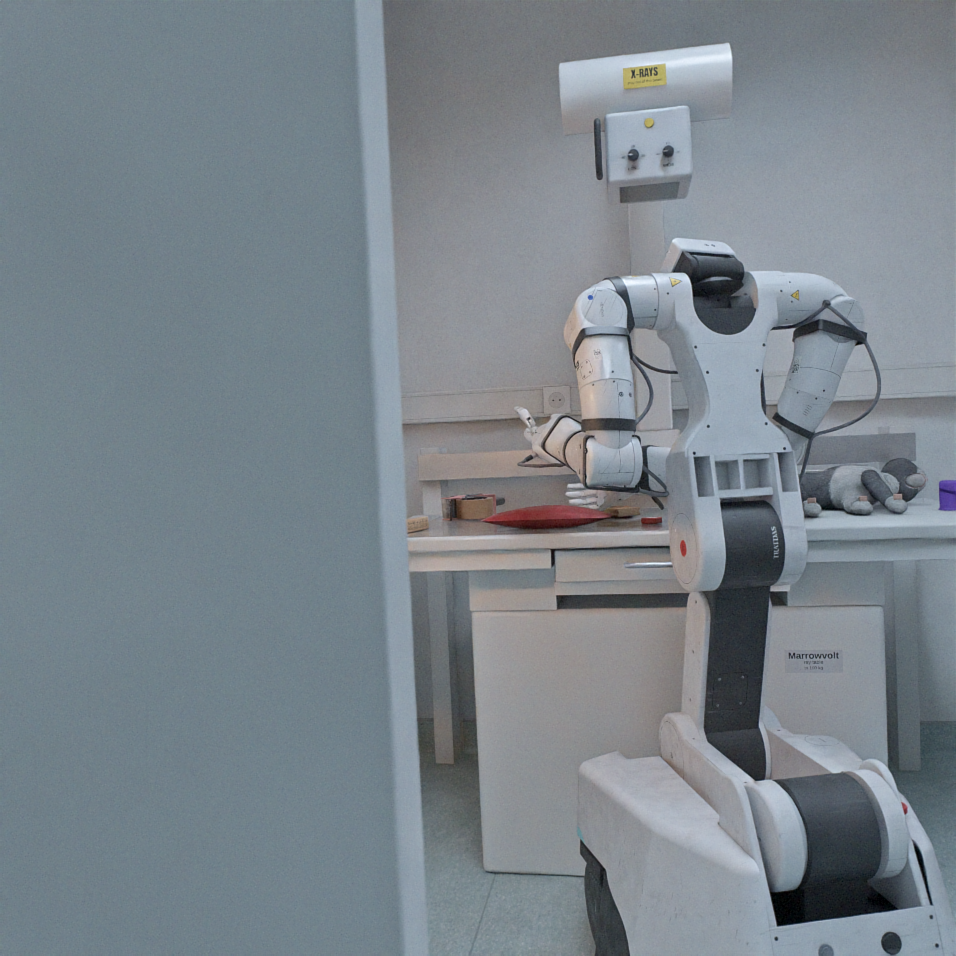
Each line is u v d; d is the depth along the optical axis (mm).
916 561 2599
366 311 356
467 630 2854
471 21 2781
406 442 2868
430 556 1941
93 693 385
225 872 376
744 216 2652
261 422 366
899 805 1273
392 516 373
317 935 370
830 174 2603
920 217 2562
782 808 1259
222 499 370
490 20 2770
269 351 364
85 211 377
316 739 367
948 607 2587
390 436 375
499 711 2007
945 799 2302
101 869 387
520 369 2792
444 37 2798
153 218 372
